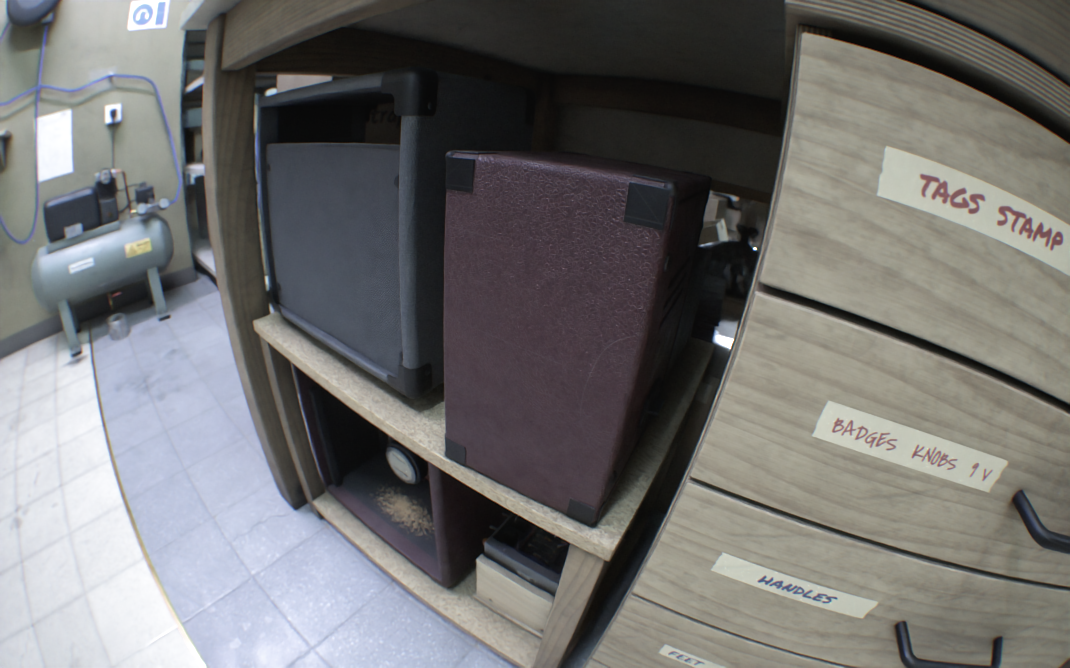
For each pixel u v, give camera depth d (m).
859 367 0.155
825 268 0.154
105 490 0.603
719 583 0.234
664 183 0.209
